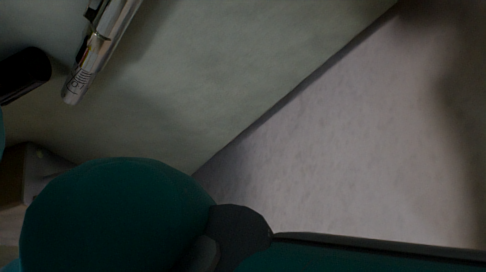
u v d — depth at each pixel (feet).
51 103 0.835
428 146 0.704
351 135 0.825
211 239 0.188
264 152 1.008
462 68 0.678
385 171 0.758
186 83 0.815
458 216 0.651
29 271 0.192
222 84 0.824
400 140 0.744
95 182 0.191
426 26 0.736
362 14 0.709
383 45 0.798
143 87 0.816
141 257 0.182
